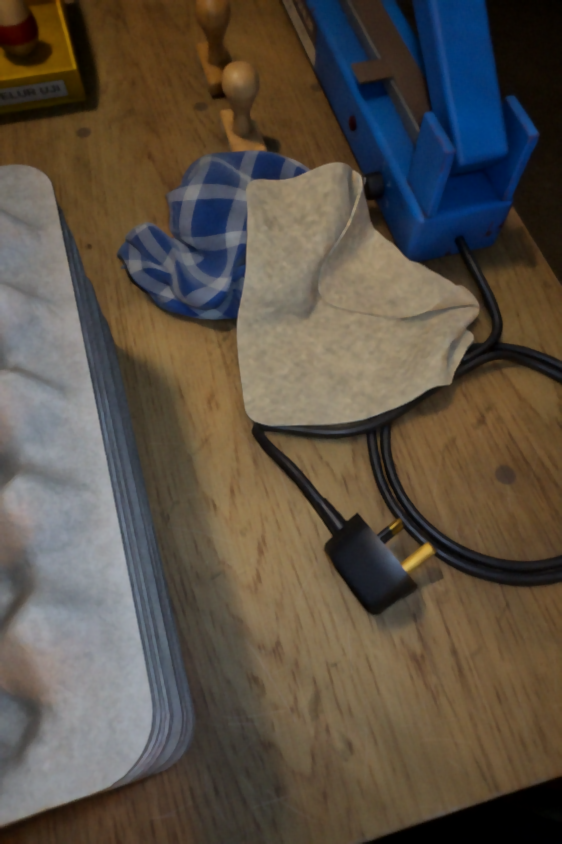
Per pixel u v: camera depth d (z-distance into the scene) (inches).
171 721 10.10
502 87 75.82
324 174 18.69
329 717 14.22
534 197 67.72
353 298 19.39
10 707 9.23
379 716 14.24
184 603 15.32
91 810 13.38
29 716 9.12
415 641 14.98
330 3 22.67
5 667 8.70
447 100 16.57
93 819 13.31
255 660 14.75
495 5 83.16
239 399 17.91
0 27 22.97
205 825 13.28
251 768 13.75
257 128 22.09
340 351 18.56
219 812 13.38
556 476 16.95
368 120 20.06
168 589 15.47
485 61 16.56
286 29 25.71
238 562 15.79
